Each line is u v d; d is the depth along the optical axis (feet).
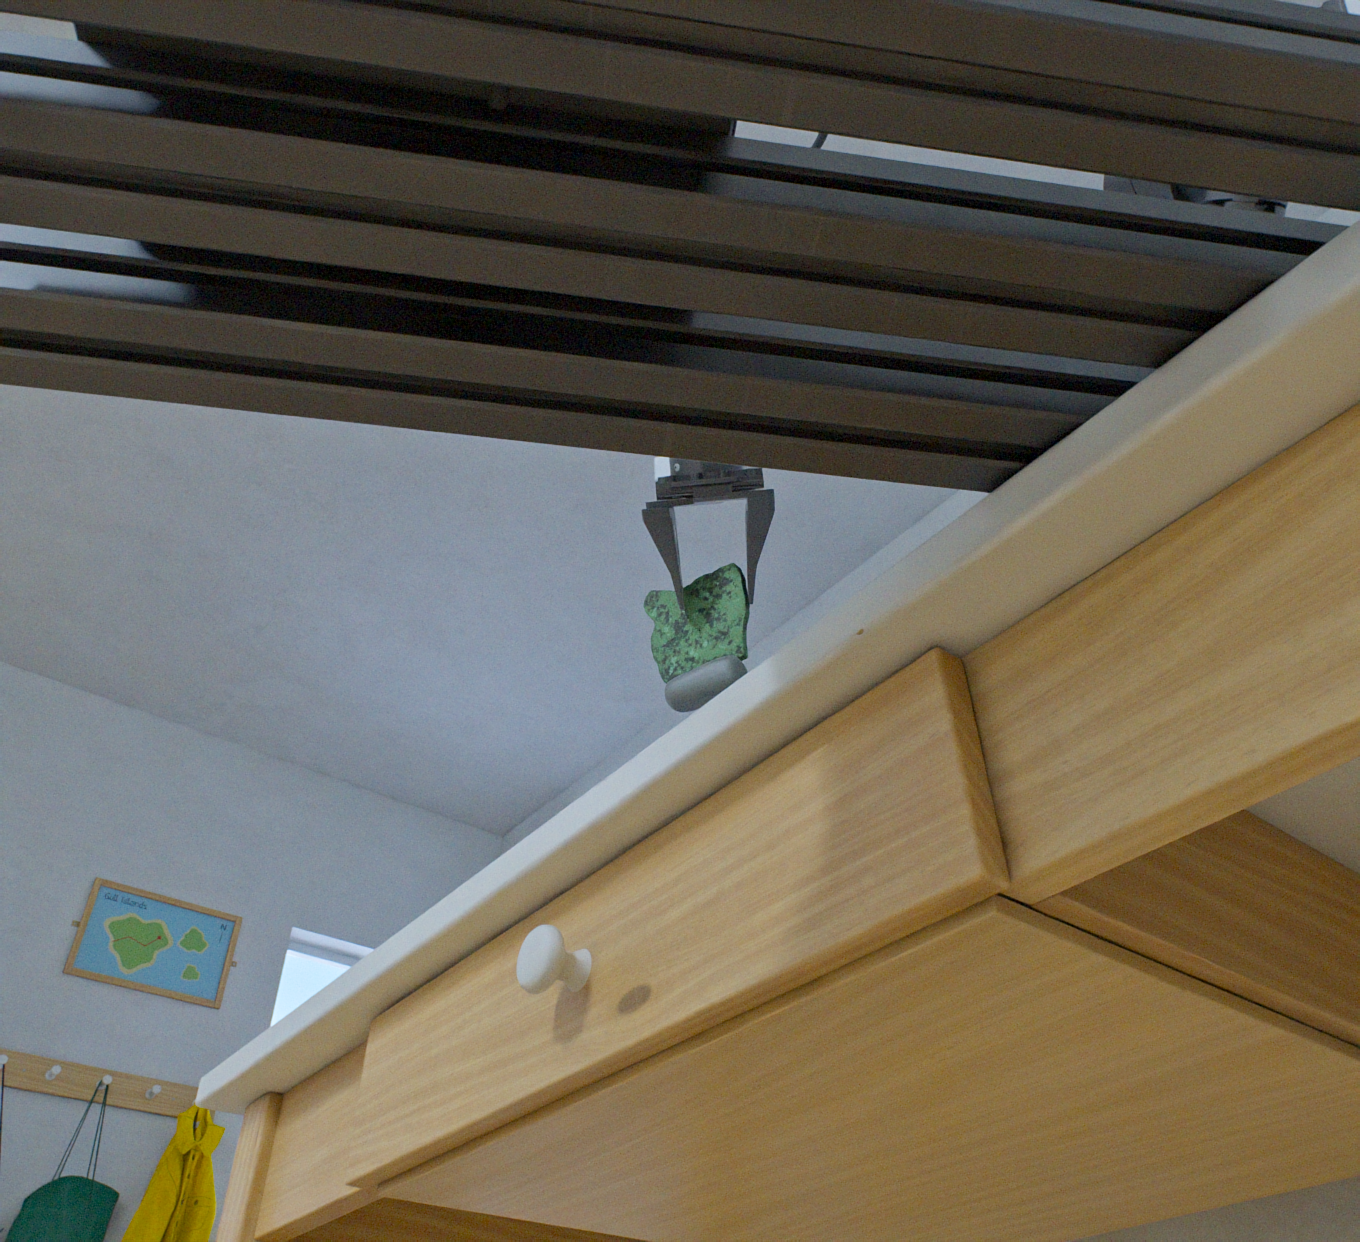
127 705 12.533
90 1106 10.137
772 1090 1.762
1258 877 1.706
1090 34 0.978
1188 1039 1.609
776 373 1.269
